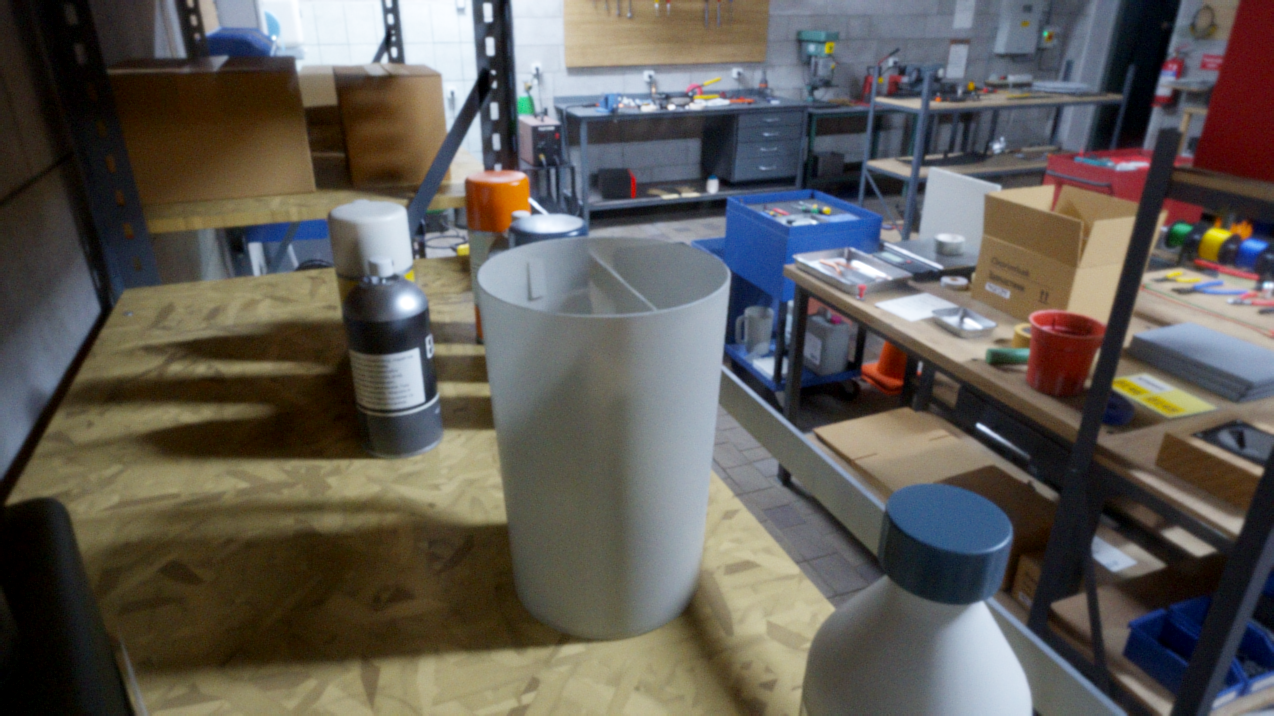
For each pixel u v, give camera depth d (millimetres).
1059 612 1684
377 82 1106
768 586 498
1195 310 2372
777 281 3315
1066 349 1798
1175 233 2278
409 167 1165
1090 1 7722
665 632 462
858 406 3638
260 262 3124
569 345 373
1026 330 2101
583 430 393
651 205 7065
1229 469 1340
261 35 2571
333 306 939
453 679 430
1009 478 2405
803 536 2766
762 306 4141
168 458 632
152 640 455
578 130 6631
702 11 6580
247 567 513
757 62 6965
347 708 412
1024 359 2002
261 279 1026
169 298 961
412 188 1143
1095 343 1789
